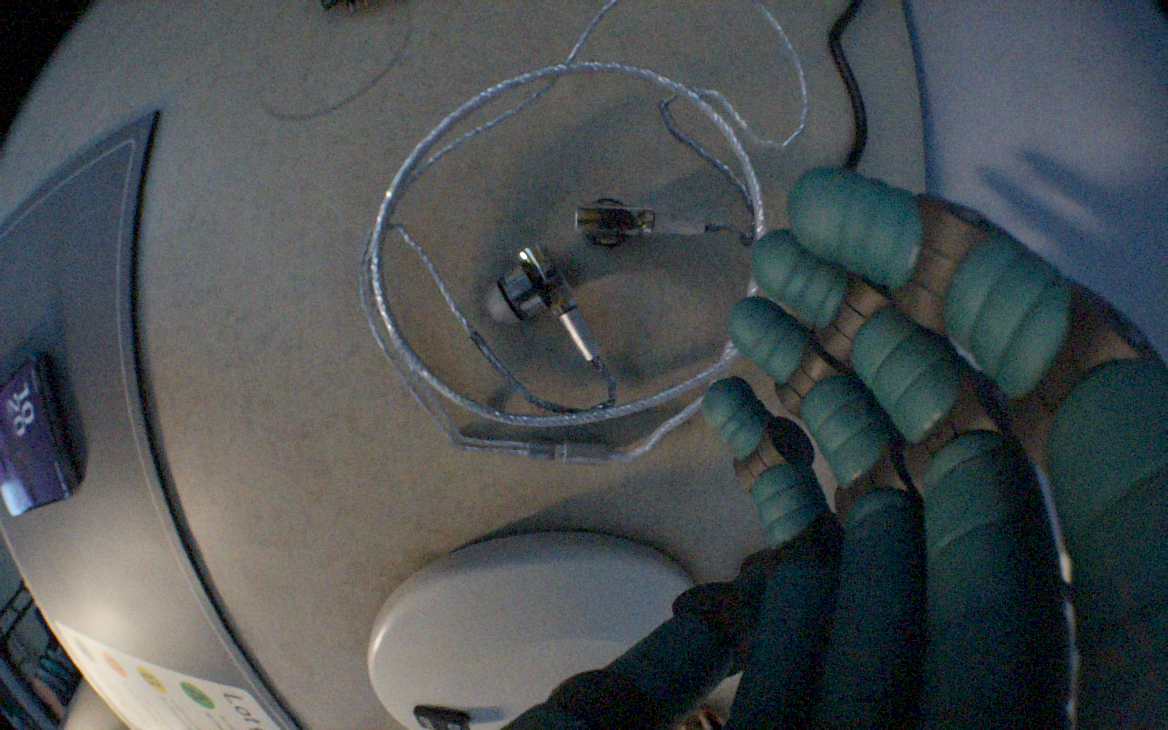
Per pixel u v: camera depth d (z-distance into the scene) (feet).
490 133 0.297
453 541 0.429
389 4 0.190
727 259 0.422
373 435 0.359
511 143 0.307
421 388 0.363
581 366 0.411
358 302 0.312
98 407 0.177
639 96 0.323
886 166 0.447
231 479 0.305
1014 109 0.278
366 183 0.274
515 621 0.406
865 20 0.335
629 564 0.454
